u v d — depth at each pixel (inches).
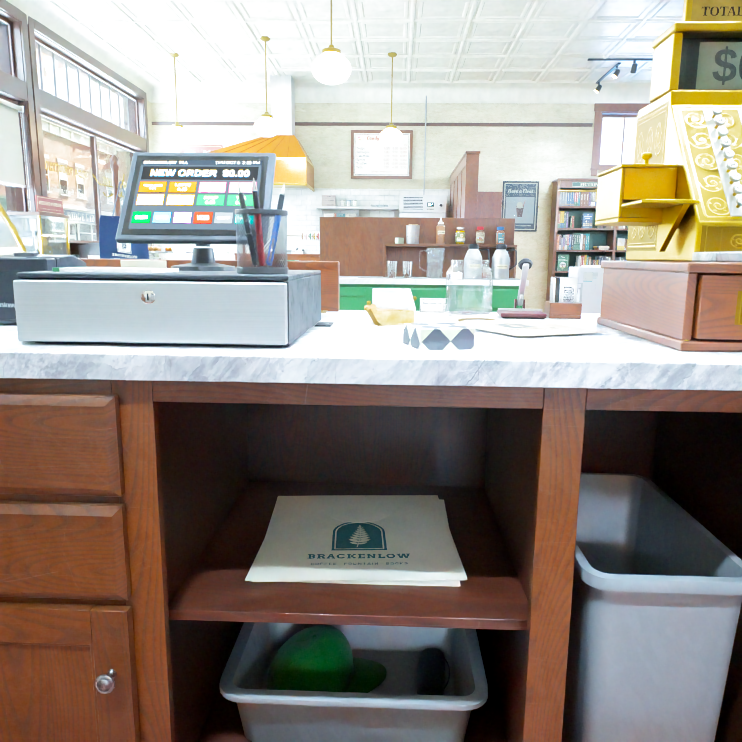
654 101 46.45
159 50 312.46
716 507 50.03
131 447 36.50
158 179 45.51
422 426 61.93
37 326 37.10
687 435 55.19
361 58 320.62
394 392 35.35
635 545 57.93
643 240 47.96
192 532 46.05
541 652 37.89
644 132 48.12
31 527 36.77
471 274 179.79
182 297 36.49
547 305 59.06
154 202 44.73
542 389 35.02
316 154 381.80
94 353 34.73
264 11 260.99
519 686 44.38
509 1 248.45
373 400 35.48
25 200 259.07
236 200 44.62
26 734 39.72
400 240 188.26
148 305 36.64
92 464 35.94
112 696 38.60
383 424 62.04
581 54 311.71
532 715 38.67
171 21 273.07
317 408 61.99
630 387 33.95
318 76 215.65
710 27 42.67
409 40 293.34
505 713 49.56
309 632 55.28
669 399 34.86
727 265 36.51
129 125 370.58
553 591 37.16
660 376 33.79
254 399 35.72
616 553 59.10
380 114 376.36
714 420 50.57
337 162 382.20
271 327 36.61
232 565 46.28
